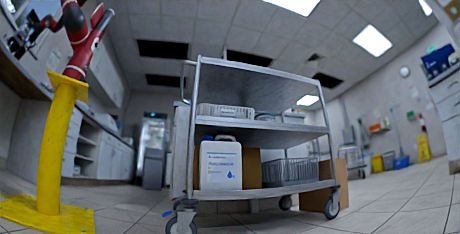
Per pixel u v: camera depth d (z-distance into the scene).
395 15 1.771
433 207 0.271
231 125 0.737
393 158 2.659
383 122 3.259
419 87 2.200
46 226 0.231
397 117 2.840
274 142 1.064
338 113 4.949
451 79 0.454
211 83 1.005
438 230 0.136
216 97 1.176
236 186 0.671
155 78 4.063
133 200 1.330
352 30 2.440
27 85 0.587
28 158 0.632
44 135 0.411
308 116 6.044
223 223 0.867
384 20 1.981
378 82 3.439
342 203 0.853
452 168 0.432
